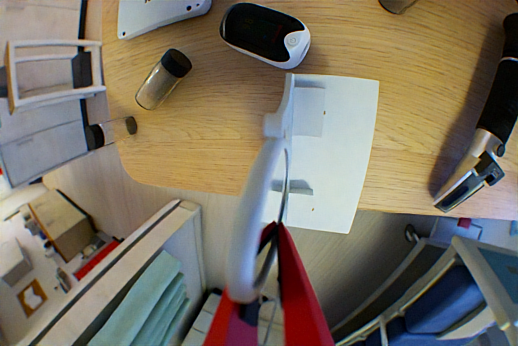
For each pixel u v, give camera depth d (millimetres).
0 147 614
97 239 2530
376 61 96
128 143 209
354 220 1047
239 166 171
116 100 185
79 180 2166
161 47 139
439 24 59
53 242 1801
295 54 94
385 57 91
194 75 144
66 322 433
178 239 1214
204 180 193
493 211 90
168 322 921
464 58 61
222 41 123
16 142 754
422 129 102
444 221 808
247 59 126
